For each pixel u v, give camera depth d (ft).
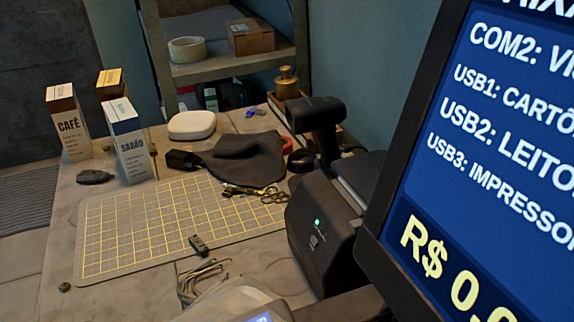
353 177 1.968
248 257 2.233
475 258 0.947
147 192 2.780
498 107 0.909
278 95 3.545
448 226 1.021
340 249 1.716
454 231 1.004
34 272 6.023
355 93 3.258
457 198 0.999
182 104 6.417
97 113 8.590
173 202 2.667
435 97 1.077
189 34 4.713
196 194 2.720
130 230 2.471
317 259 1.812
